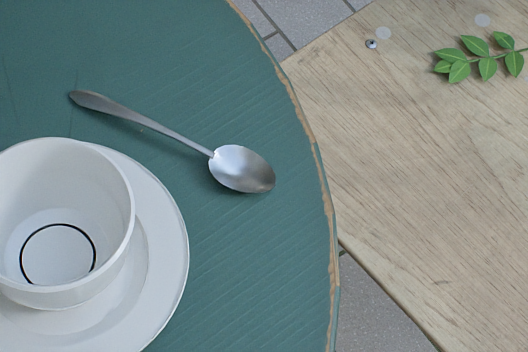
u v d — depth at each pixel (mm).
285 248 737
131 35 803
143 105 779
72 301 664
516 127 1104
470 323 1014
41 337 696
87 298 670
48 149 688
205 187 754
